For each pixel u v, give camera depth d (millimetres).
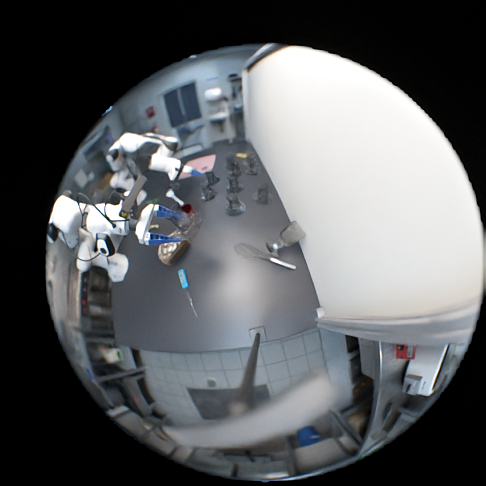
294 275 576
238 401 77
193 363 984
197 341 471
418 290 114
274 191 744
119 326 439
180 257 597
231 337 486
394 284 169
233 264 589
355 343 851
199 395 831
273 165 658
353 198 229
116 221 199
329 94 101
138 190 193
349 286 318
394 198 132
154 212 312
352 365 780
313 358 1033
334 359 817
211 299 536
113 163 295
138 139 264
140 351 938
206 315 512
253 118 668
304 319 514
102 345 503
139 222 263
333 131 180
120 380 389
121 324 447
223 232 643
